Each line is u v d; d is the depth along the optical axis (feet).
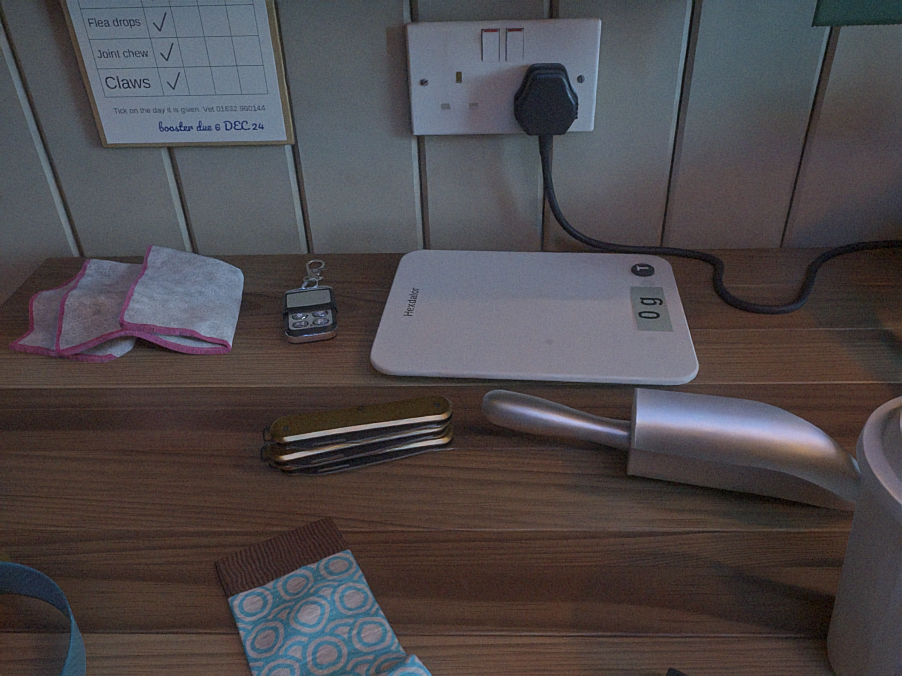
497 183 2.135
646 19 1.885
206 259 2.062
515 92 1.964
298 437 1.448
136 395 1.721
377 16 1.899
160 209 2.209
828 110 1.997
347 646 1.174
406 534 1.365
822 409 1.612
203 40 1.920
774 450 1.486
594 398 1.664
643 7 1.870
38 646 1.201
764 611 1.214
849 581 1.034
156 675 1.154
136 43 1.928
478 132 2.027
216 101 2.006
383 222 2.212
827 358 1.759
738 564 1.290
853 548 1.015
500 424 1.487
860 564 0.993
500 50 1.908
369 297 2.042
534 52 1.908
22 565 1.212
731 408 1.517
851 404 1.622
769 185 2.116
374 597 1.257
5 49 1.974
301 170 2.132
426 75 1.947
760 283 2.041
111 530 1.399
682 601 1.234
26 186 2.181
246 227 2.233
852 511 1.379
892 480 0.897
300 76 1.987
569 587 1.262
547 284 1.954
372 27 1.914
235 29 1.903
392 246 2.254
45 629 1.226
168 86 1.987
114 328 1.784
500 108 1.988
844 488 1.415
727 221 2.179
